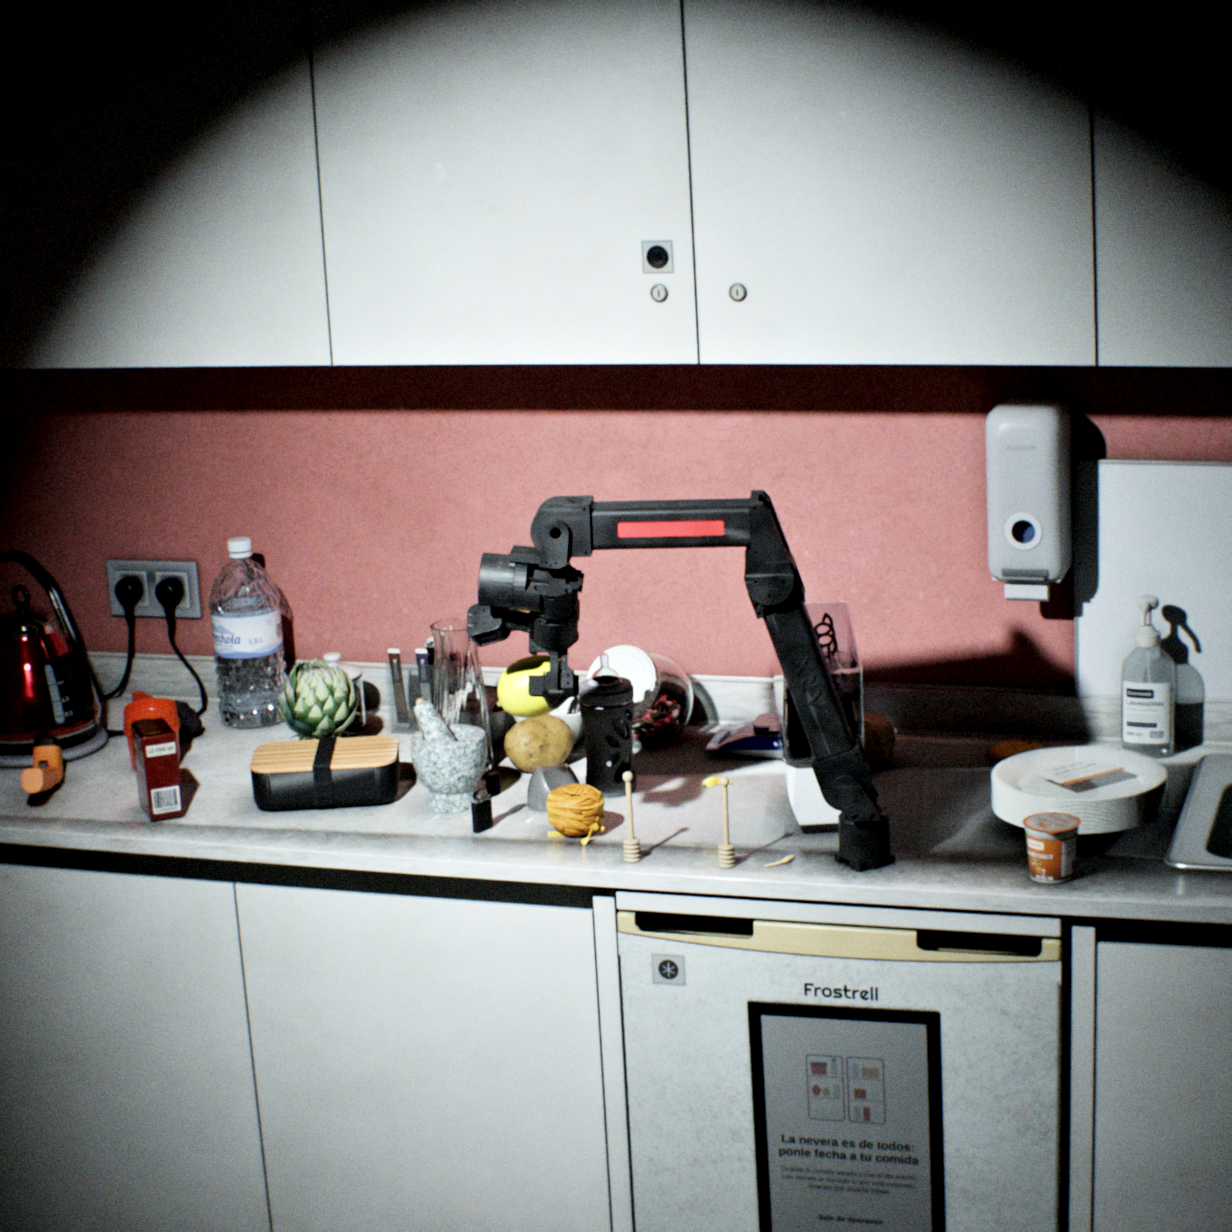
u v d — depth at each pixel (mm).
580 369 3616
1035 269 3050
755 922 3068
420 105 3243
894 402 3484
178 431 3843
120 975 3396
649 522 2970
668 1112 3171
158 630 3942
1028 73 2992
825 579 3580
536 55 3178
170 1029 3393
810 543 3574
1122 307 3028
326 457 3776
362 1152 3345
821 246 3127
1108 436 3402
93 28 3361
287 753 3422
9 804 3469
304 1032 3325
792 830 3207
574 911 3154
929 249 3085
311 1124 3359
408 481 3744
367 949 3262
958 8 2998
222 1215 3446
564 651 3086
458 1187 3312
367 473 3761
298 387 3762
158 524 3895
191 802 3440
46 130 3421
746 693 3641
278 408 3781
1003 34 2990
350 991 3286
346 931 3265
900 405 3483
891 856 3067
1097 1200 3031
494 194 3243
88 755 3674
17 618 3647
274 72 3295
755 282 3165
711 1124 3156
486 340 3297
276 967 3313
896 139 3063
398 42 3231
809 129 3094
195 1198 3453
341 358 3368
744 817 3265
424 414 3709
